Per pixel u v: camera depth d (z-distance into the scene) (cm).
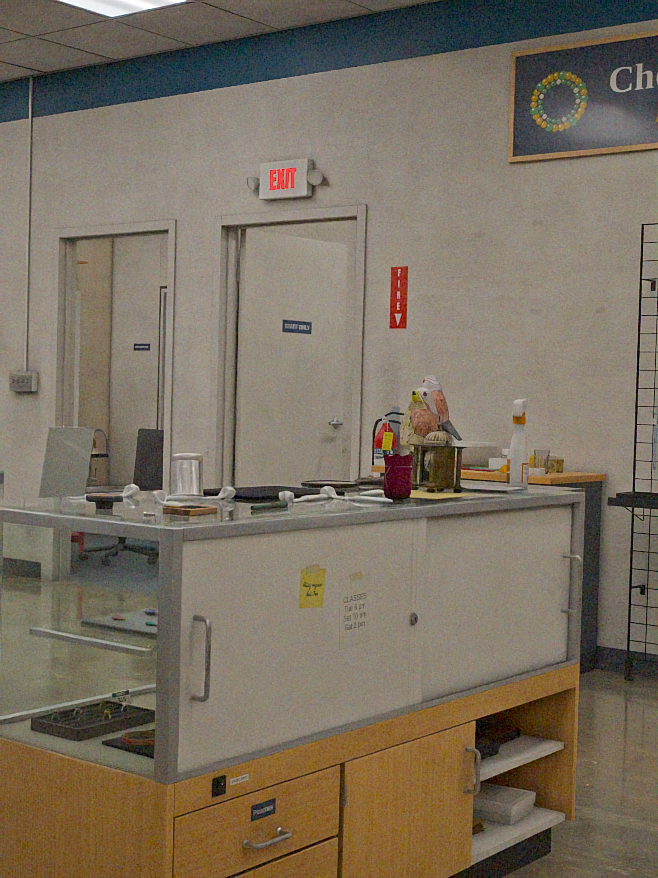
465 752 308.2
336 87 682.8
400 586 286.3
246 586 247.5
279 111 705.9
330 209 684.3
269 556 252.2
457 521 305.9
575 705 349.8
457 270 639.6
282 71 704.4
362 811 277.7
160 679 233.4
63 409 817.9
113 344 1192.6
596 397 595.9
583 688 555.4
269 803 254.2
